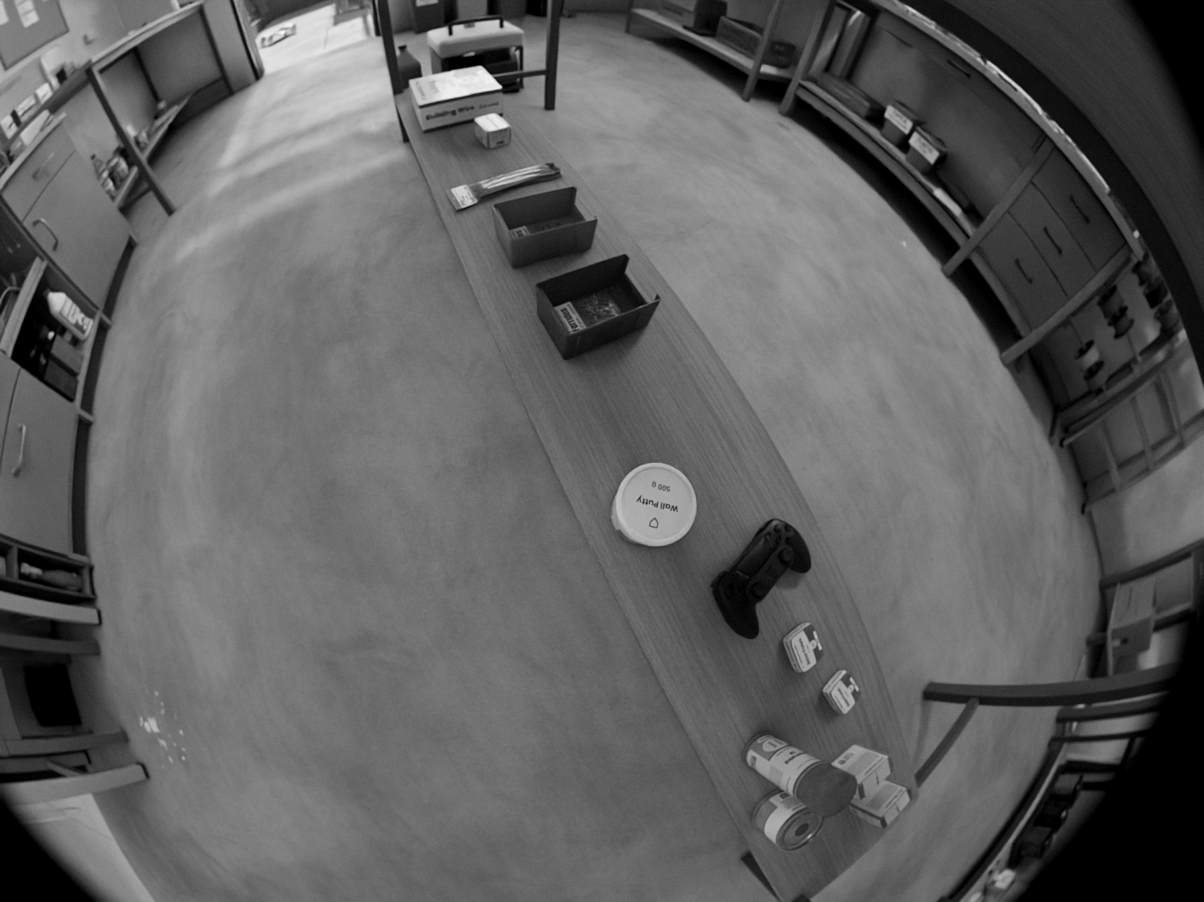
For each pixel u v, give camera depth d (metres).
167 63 1.254
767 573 0.416
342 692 0.500
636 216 1.065
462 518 0.674
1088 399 0.612
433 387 0.790
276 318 0.855
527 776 0.456
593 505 0.502
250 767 0.370
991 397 0.864
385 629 0.569
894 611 0.577
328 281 0.913
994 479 0.717
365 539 0.641
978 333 1.007
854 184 1.358
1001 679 0.402
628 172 1.173
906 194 1.440
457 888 0.300
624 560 0.470
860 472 0.736
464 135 0.902
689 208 1.104
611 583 0.456
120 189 0.942
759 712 0.365
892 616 0.572
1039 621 0.449
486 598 0.611
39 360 0.481
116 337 0.806
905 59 1.059
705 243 1.033
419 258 0.953
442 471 0.712
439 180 0.802
